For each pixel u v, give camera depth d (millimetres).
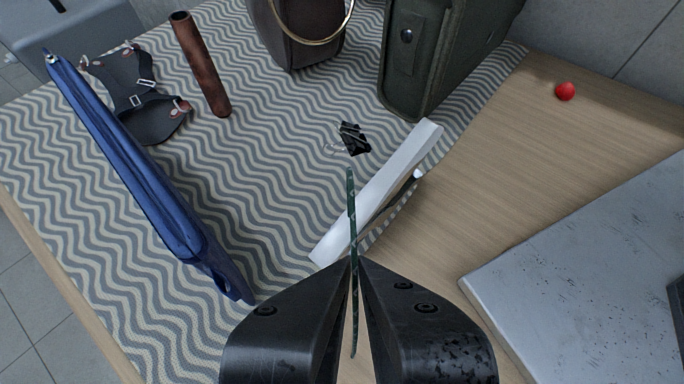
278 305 85
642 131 379
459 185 344
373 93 421
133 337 269
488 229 316
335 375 101
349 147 360
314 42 347
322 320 76
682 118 389
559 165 355
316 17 355
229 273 221
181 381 251
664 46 378
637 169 350
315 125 392
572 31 427
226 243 312
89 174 359
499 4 322
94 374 955
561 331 249
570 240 288
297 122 396
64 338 1010
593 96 412
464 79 405
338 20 371
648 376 232
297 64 406
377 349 104
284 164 362
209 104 380
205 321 274
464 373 63
